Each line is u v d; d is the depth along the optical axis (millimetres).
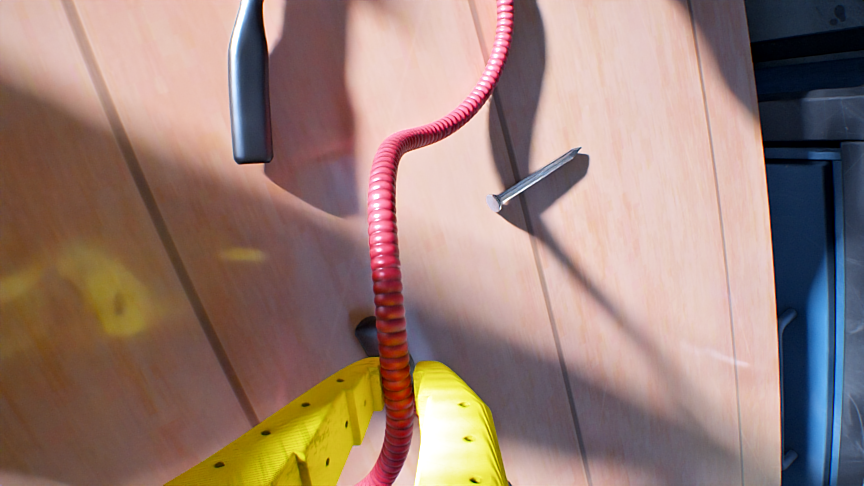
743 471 321
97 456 143
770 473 342
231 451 83
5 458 131
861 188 418
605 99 216
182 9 138
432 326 191
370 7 163
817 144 461
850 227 438
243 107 141
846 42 853
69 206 132
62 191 131
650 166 235
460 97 183
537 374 219
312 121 160
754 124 271
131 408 146
